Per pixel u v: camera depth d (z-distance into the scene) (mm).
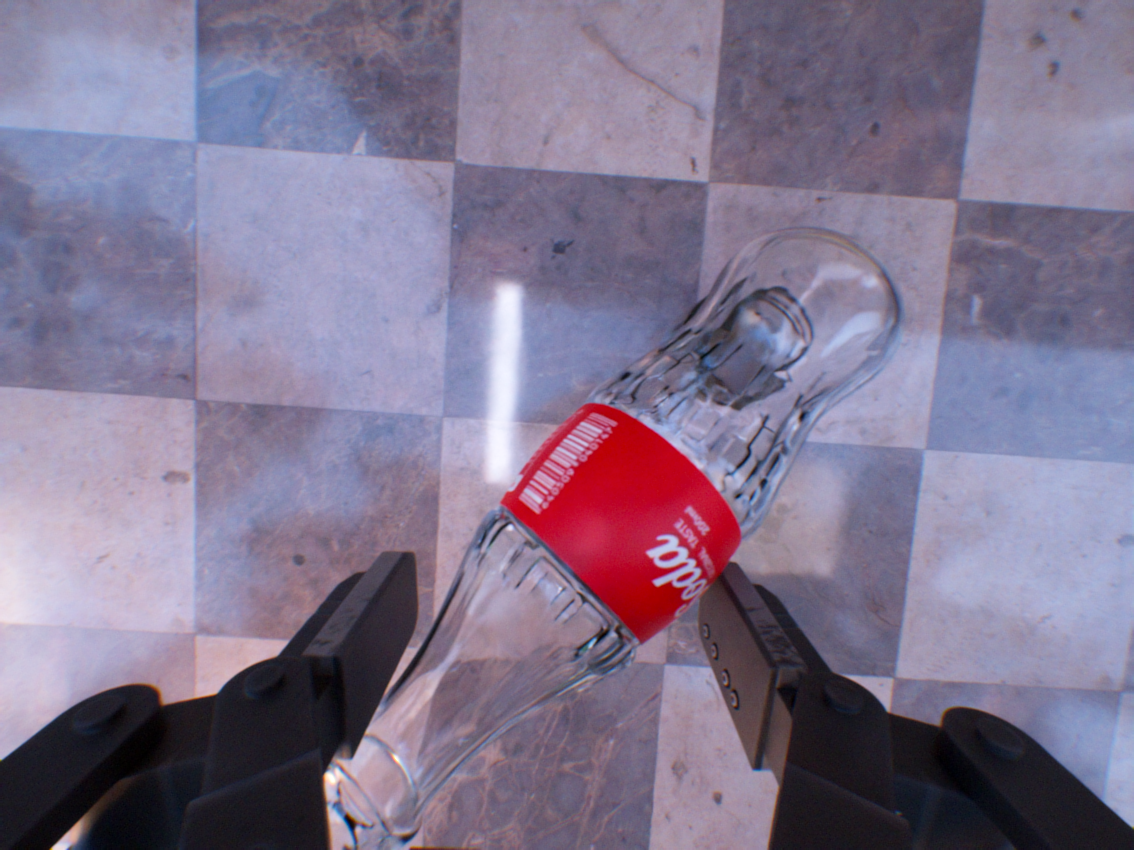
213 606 341
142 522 335
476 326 325
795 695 76
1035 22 311
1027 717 353
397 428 331
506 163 316
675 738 352
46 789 53
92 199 316
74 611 341
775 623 88
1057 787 58
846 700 68
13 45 308
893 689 350
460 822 357
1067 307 327
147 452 331
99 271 320
